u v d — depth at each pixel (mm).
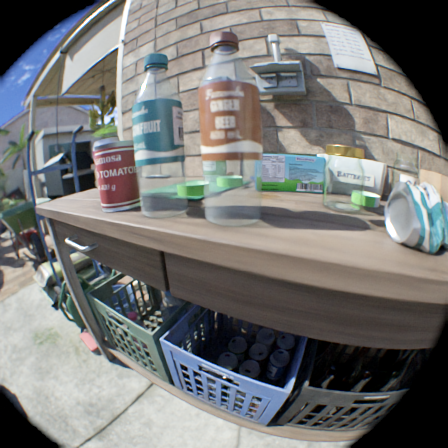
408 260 112
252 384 338
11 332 801
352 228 189
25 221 1590
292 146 536
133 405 588
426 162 296
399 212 143
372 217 223
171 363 487
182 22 501
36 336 846
